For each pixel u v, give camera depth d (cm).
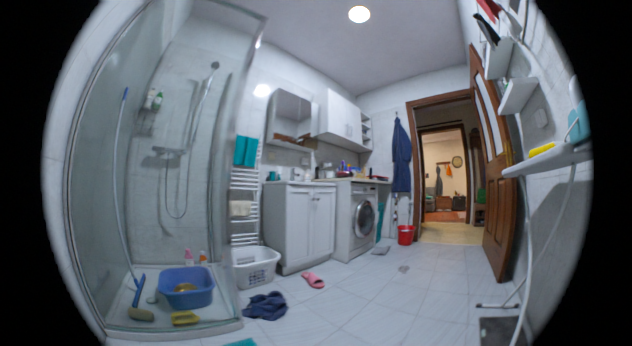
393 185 221.0
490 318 25.7
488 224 106.1
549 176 22.8
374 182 184.6
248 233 129.6
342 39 157.6
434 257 129.6
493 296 40.3
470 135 227.7
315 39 159.8
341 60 198.2
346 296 89.4
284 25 135.0
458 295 59.9
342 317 67.5
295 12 117.0
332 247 153.9
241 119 140.6
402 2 87.3
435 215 369.9
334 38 156.9
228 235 57.2
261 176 153.4
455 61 143.7
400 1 86.8
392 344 40.8
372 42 156.1
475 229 183.2
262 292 89.2
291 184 124.8
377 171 252.1
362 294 90.1
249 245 136.9
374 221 180.5
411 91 211.5
